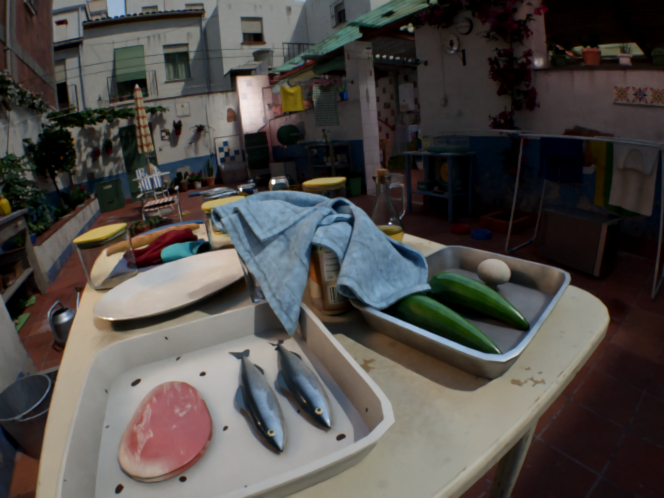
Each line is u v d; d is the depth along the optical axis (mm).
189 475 224
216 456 243
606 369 1151
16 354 1206
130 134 7452
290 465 235
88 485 193
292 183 5688
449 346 307
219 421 281
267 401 284
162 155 8082
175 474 222
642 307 1508
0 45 2506
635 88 1800
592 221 1814
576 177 1880
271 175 7390
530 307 415
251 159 7174
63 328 1589
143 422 260
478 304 399
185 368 358
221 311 493
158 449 234
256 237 430
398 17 3968
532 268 463
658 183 1891
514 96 2730
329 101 4523
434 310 370
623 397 991
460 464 225
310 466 197
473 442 242
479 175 3365
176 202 4457
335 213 479
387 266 445
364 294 391
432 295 447
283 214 439
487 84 2920
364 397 274
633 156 1513
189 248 758
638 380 1044
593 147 1909
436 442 248
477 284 408
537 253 2398
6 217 1804
